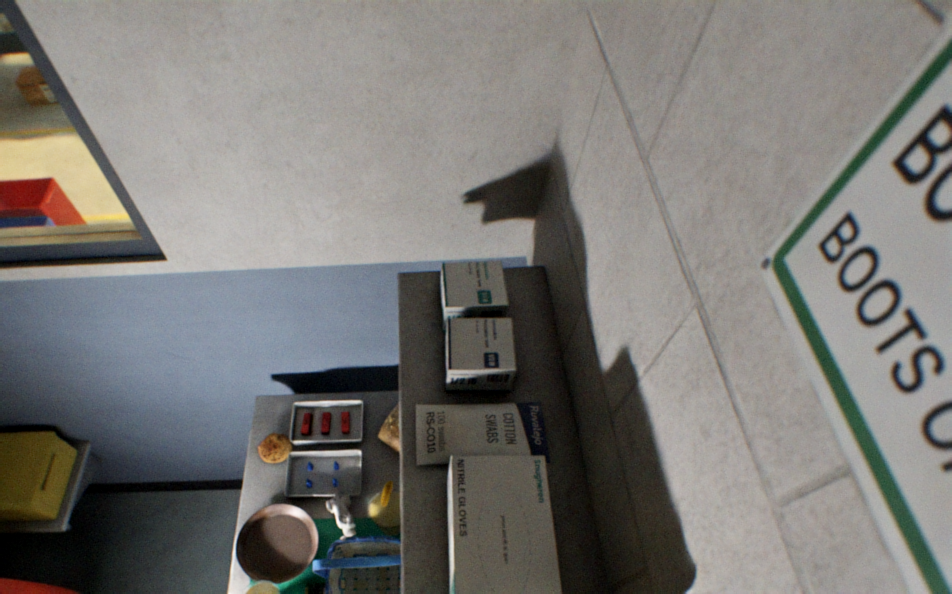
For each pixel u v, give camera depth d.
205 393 1.469
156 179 0.852
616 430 0.586
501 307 0.748
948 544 0.218
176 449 1.810
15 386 1.428
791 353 0.314
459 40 0.672
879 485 0.250
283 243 0.977
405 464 0.700
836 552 0.284
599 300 0.627
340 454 1.224
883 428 0.247
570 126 0.719
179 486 2.128
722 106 0.375
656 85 0.472
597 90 0.615
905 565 0.237
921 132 0.225
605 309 0.609
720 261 0.382
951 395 0.215
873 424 0.252
